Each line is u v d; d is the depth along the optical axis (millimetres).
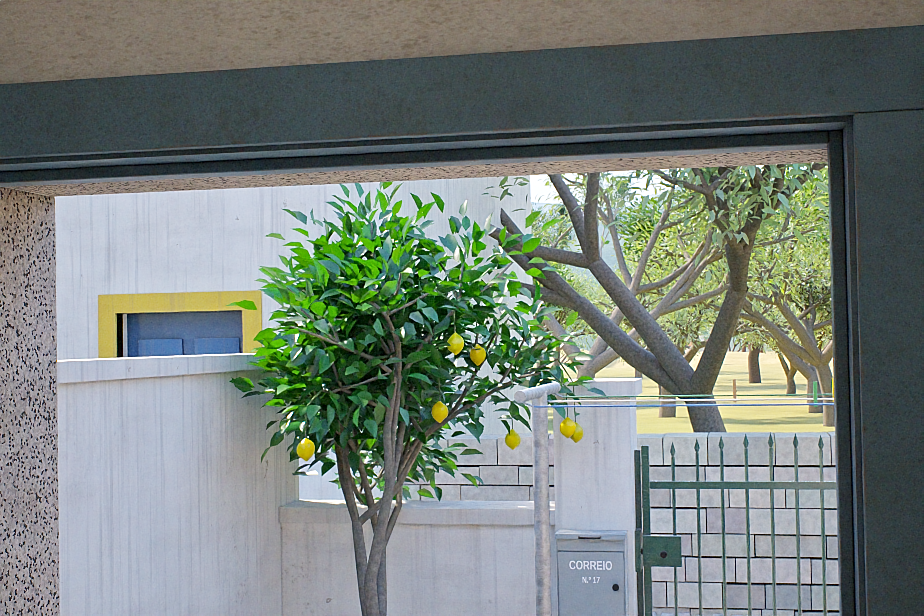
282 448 5580
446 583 5384
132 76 1259
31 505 1720
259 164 1293
